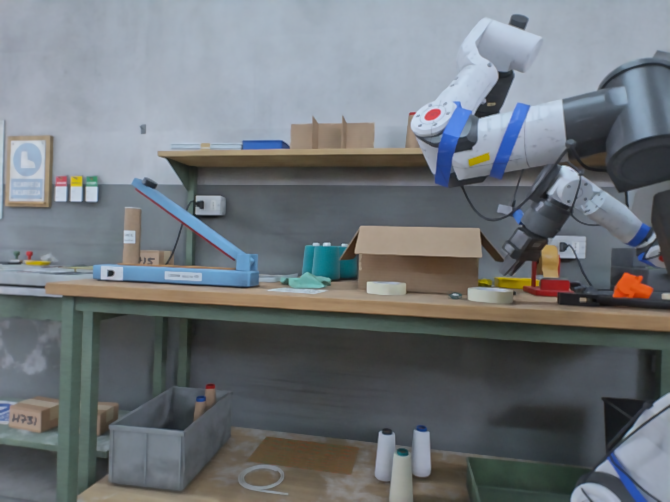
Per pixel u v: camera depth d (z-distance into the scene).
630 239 0.988
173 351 1.982
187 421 1.777
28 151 2.105
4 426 1.772
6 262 1.955
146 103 2.011
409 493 1.323
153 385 1.917
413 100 1.785
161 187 1.995
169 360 1.985
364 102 1.823
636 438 0.734
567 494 1.420
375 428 1.810
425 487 1.449
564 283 1.286
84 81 2.072
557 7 1.684
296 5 1.878
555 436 1.681
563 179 0.948
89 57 2.067
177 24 1.983
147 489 1.384
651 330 0.947
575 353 1.669
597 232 1.656
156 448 1.376
